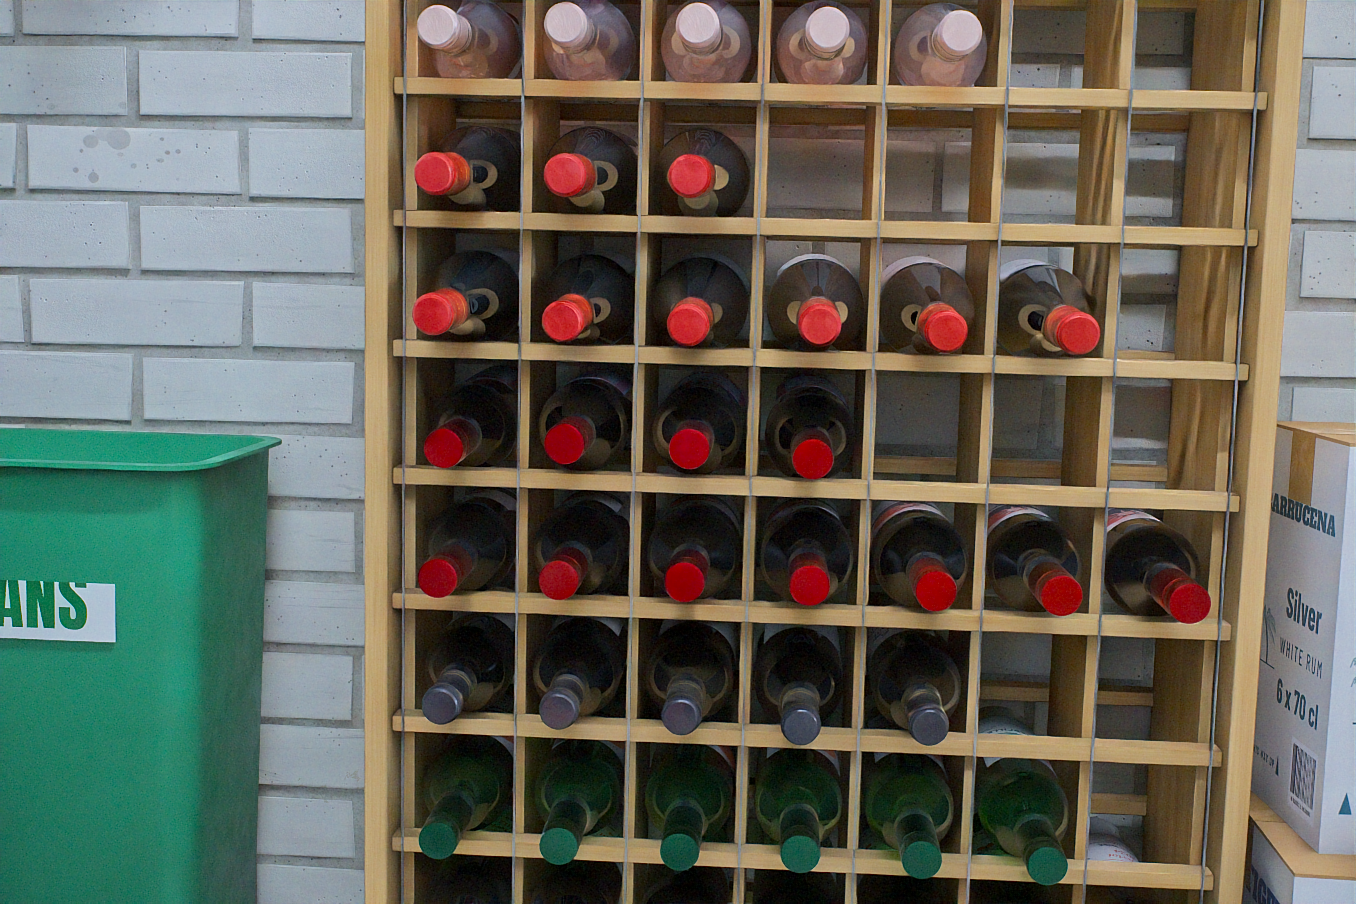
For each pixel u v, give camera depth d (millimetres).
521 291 1246
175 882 1344
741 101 1226
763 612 1266
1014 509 1340
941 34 1107
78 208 1514
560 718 1203
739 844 1289
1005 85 1226
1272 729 1332
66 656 1315
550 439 1175
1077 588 1155
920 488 1246
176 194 1511
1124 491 1237
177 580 1304
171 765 1326
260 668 1492
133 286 1521
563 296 1192
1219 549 1258
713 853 1293
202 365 1525
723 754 1363
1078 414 1339
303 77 1485
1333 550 1215
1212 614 1265
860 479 1277
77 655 1315
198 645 1327
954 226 1219
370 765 1289
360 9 1475
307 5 1477
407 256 1272
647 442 1321
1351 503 1195
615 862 1388
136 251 1520
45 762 1331
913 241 1395
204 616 1333
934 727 1185
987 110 1278
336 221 1499
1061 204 1454
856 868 1287
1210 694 1272
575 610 1276
